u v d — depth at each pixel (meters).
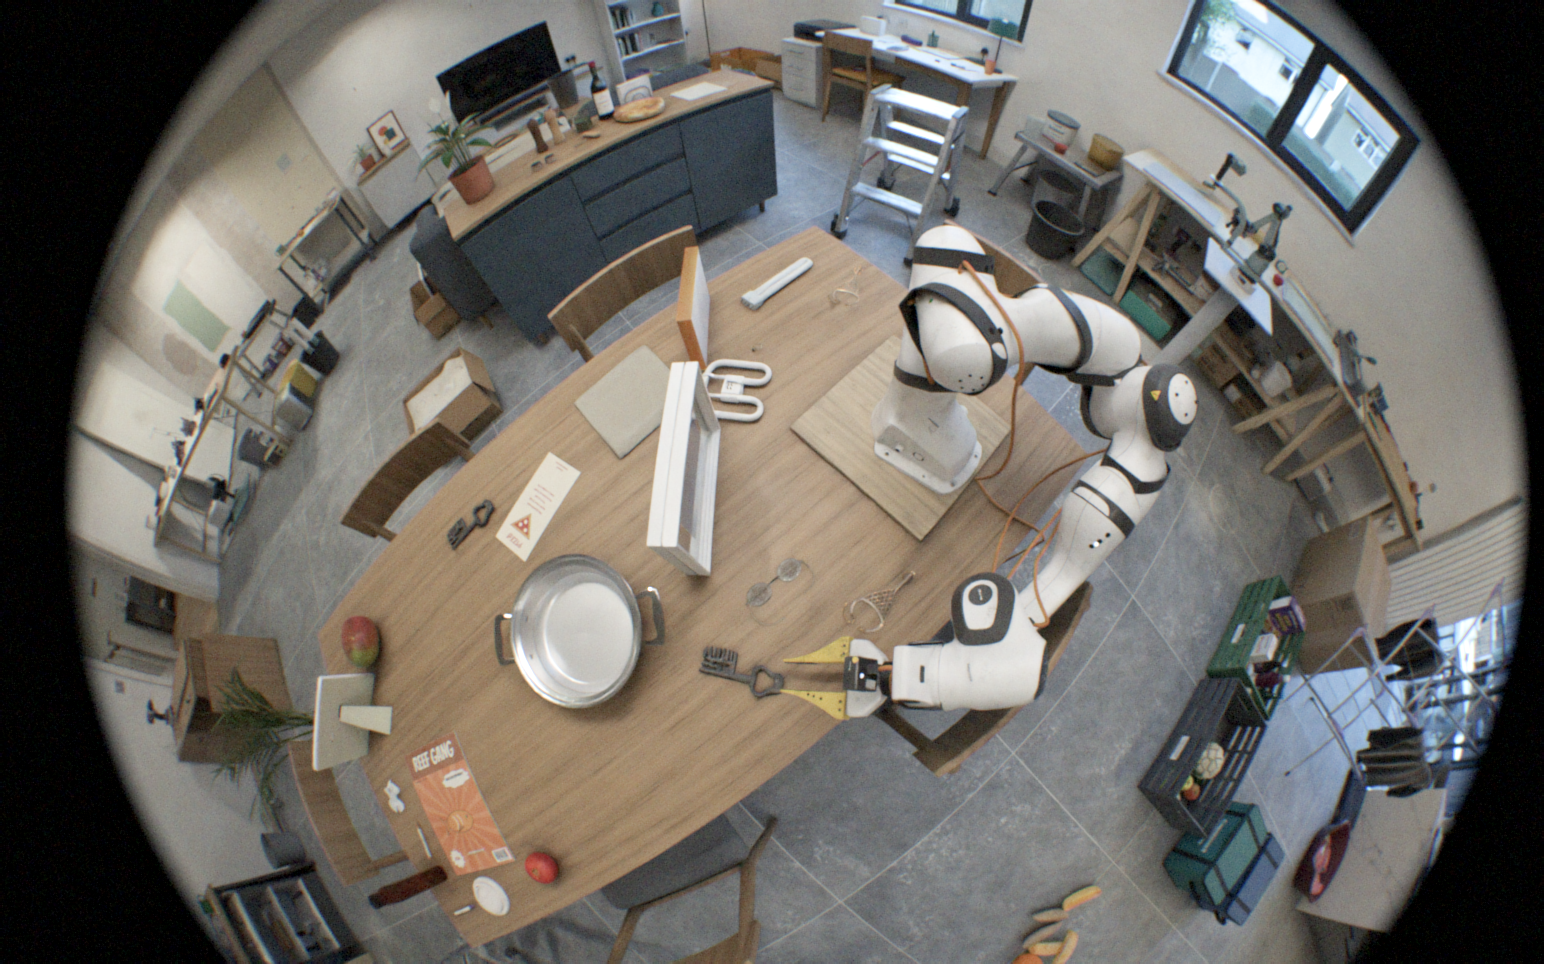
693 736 0.655
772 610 0.726
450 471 1.654
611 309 1.043
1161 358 1.652
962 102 1.831
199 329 1.161
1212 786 1.030
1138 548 1.494
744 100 1.422
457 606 0.722
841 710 0.563
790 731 0.658
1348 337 0.964
